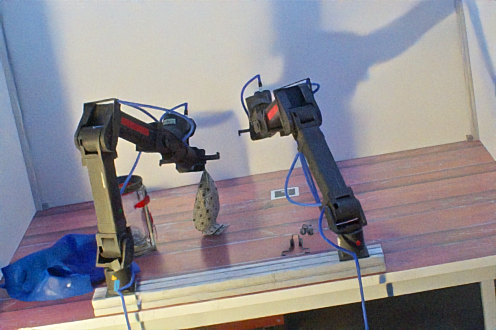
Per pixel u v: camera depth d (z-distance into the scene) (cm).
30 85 349.5
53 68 348.1
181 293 267.9
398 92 351.5
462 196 307.4
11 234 323.5
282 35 346.1
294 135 279.8
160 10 343.5
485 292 365.4
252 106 308.1
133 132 273.0
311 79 350.1
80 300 280.7
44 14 343.4
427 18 345.1
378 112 353.3
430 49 347.8
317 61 348.5
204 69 348.8
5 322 274.4
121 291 268.6
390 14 344.7
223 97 351.4
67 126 353.4
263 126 301.6
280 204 326.5
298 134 277.3
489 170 324.4
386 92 351.5
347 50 347.7
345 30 345.9
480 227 283.3
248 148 356.1
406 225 293.6
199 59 347.9
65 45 346.2
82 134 262.5
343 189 267.8
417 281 267.5
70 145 355.1
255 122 305.2
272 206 326.0
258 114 303.1
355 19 345.0
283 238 299.6
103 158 261.6
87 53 346.9
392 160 348.9
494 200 300.1
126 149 355.7
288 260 273.0
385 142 356.0
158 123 281.2
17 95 350.4
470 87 349.7
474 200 302.8
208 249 300.9
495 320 368.3
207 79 349.7
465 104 352.9
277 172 356.7
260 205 328.6
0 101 336.2
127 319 265.0
